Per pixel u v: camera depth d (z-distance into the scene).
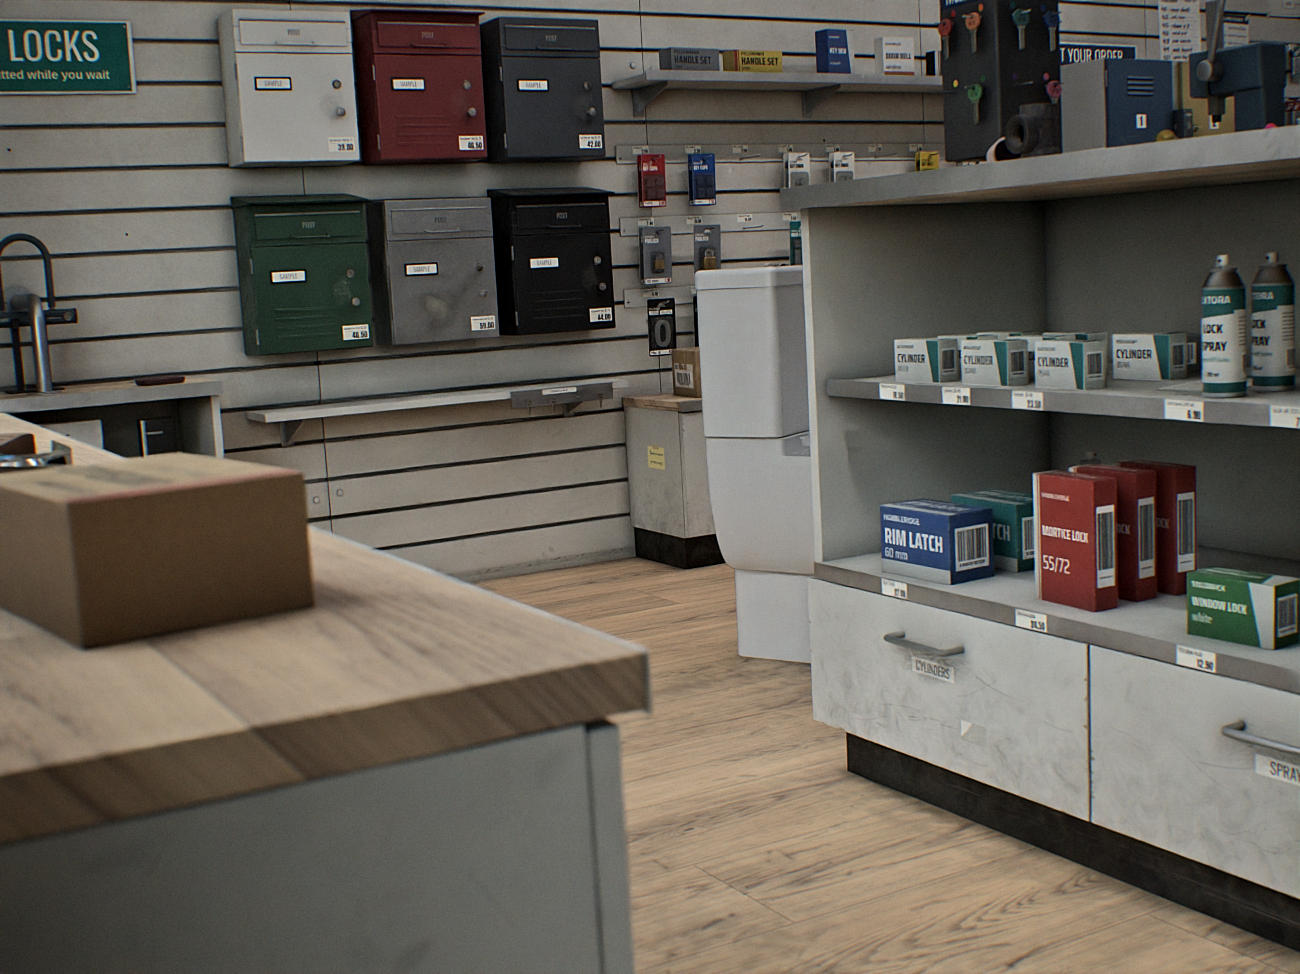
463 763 0.627
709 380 3.107
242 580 0.771
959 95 2.280
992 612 2.069
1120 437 2.505
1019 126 2.045
